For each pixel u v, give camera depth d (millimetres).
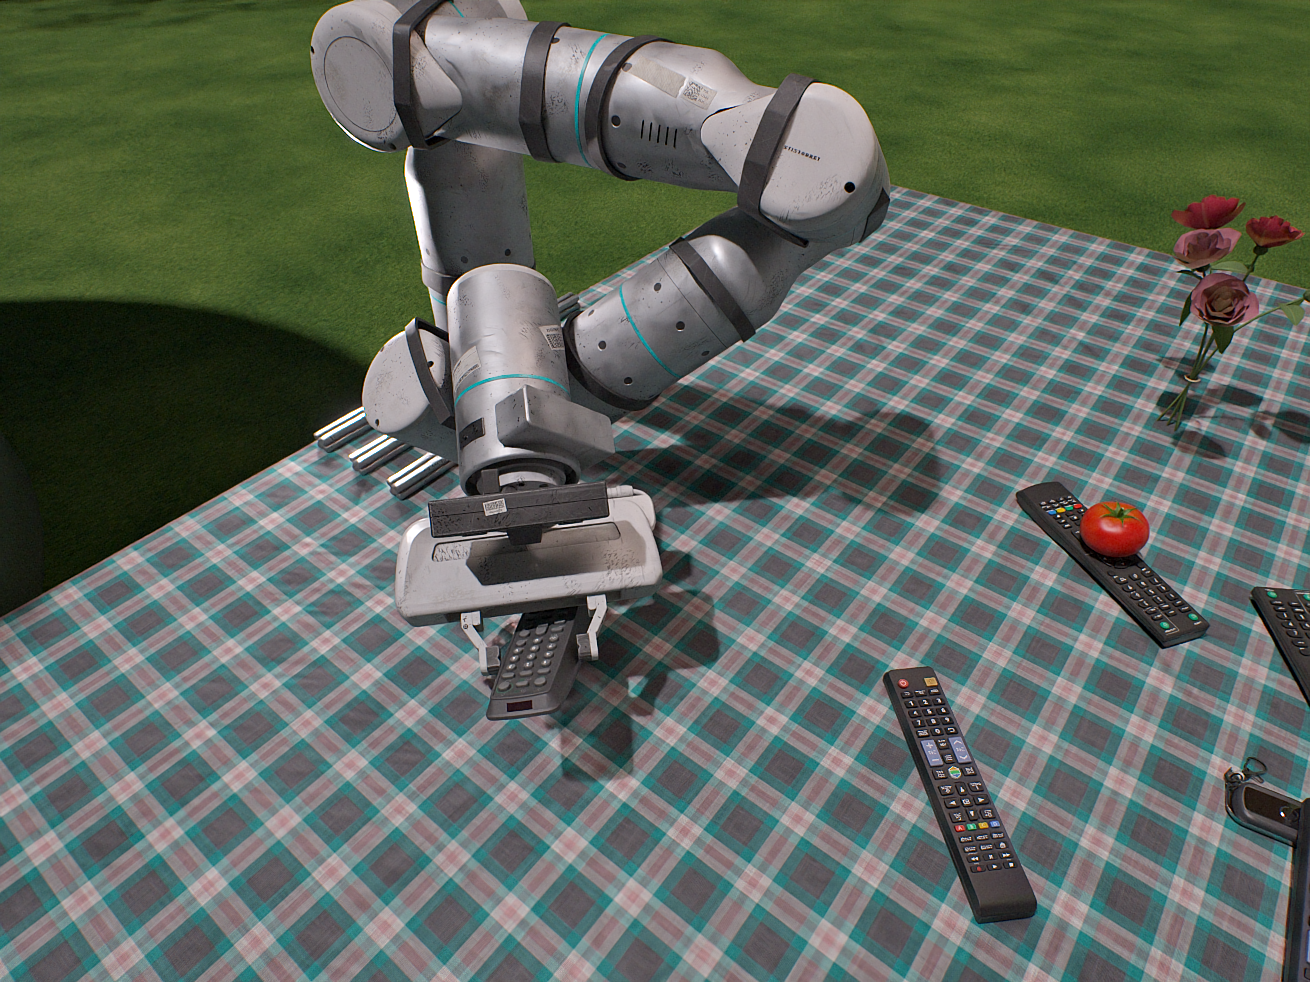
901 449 952
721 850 600
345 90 716
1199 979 534
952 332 1149
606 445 662
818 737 670
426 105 694
